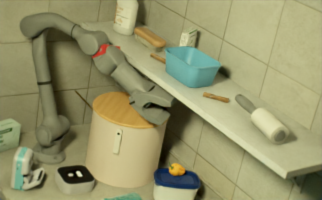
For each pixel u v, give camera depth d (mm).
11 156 2005
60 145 2024
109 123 1876
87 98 2339
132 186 1960
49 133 1949
